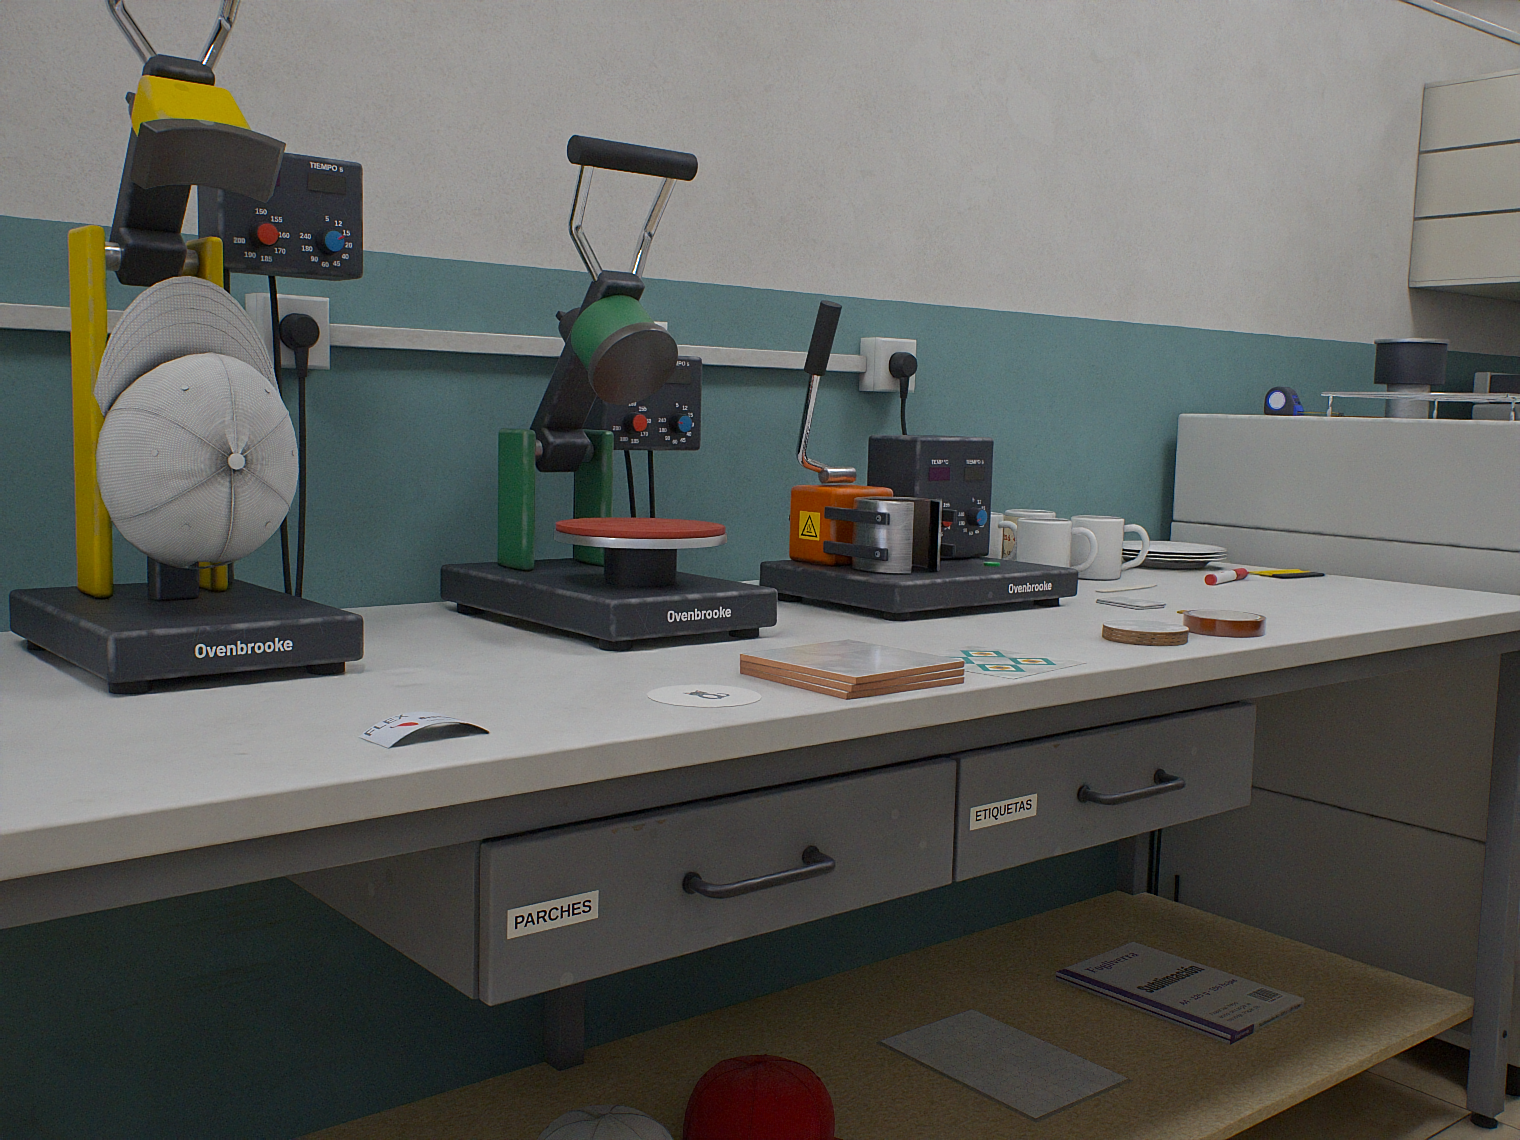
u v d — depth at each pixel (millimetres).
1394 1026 2184
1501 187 3123
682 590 1589
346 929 1824
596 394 1738
